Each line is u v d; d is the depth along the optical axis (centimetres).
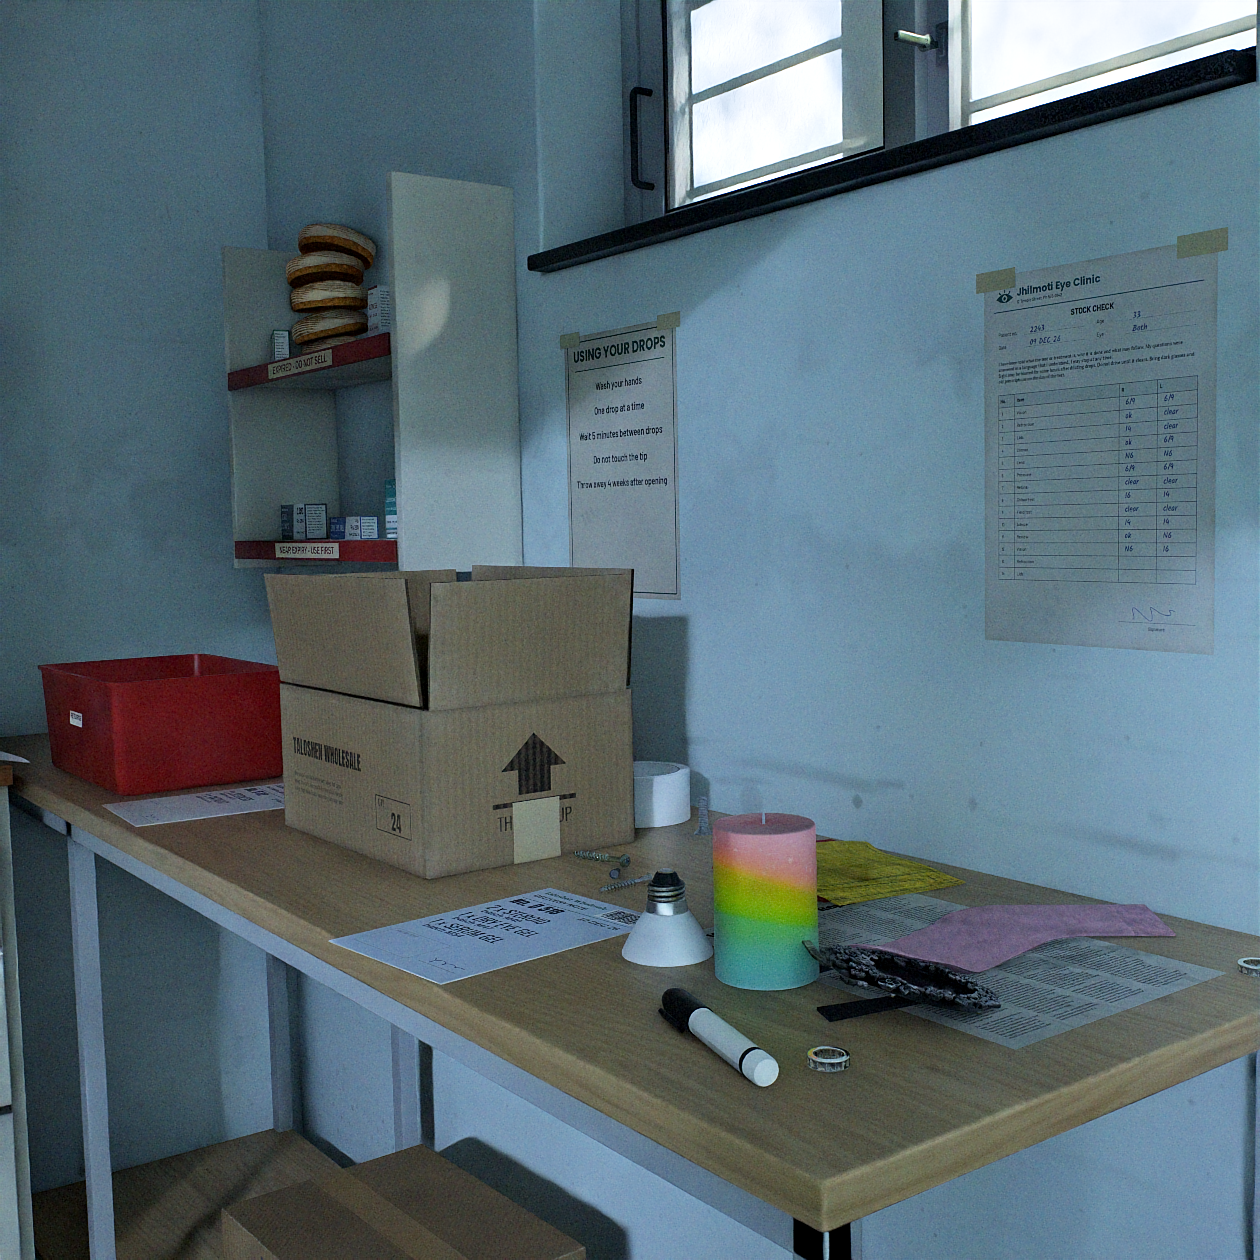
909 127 141.3
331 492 218.7
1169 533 107.2
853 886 114.2
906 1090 75.2
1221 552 103.9
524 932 105.3
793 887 91.3
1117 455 110.3
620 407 160.9
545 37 170.5
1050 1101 74.4
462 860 123.6
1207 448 104.3
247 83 232.2
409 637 120.1
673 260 151.9
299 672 139.7
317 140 218.3
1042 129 112.1
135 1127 230.2
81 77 217.0
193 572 231.1
